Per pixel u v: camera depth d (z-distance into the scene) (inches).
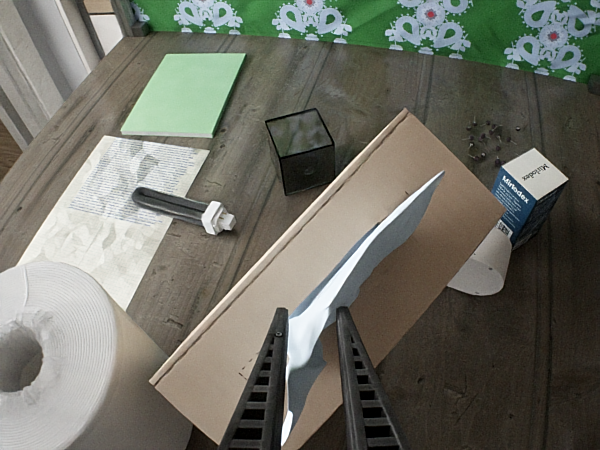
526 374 18.00
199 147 27.79
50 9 40.57
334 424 17.66
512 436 16.53
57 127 30.56
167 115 29.34
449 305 20.33
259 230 23.70
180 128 28.42
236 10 33.57
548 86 29.14
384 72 30.90
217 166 26.68
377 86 30.00
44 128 30.69
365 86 30.08
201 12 34.53
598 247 21.29
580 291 19.98
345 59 32.14
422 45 31.55
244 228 23.85
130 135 29.11
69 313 12.63
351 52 32.63
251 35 35.16
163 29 36.93
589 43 26.61
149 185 26.24
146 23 36.55
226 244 23.34
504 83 29.50
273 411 4.99
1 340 12.22
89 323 12.42
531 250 21.61
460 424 17.12
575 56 27.83
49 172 27.82
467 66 30.84
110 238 24.16
